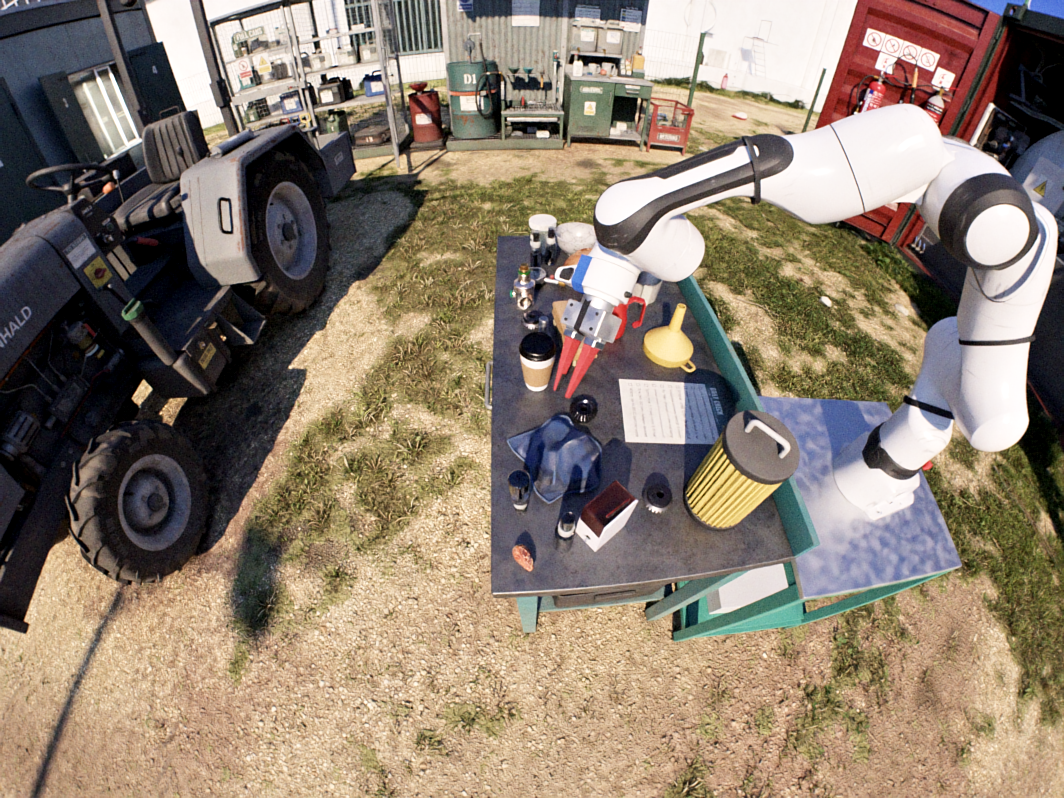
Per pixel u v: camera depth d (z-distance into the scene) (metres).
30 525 0.690
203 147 1.441
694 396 0.752
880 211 2.861
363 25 3.020
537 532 0.575
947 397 0.456
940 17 1.512
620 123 4.435
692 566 0.545
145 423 1.015
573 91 3.725
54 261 0.750
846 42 2.095
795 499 0.554
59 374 0.858
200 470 1.273
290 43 2.817
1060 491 1.429
